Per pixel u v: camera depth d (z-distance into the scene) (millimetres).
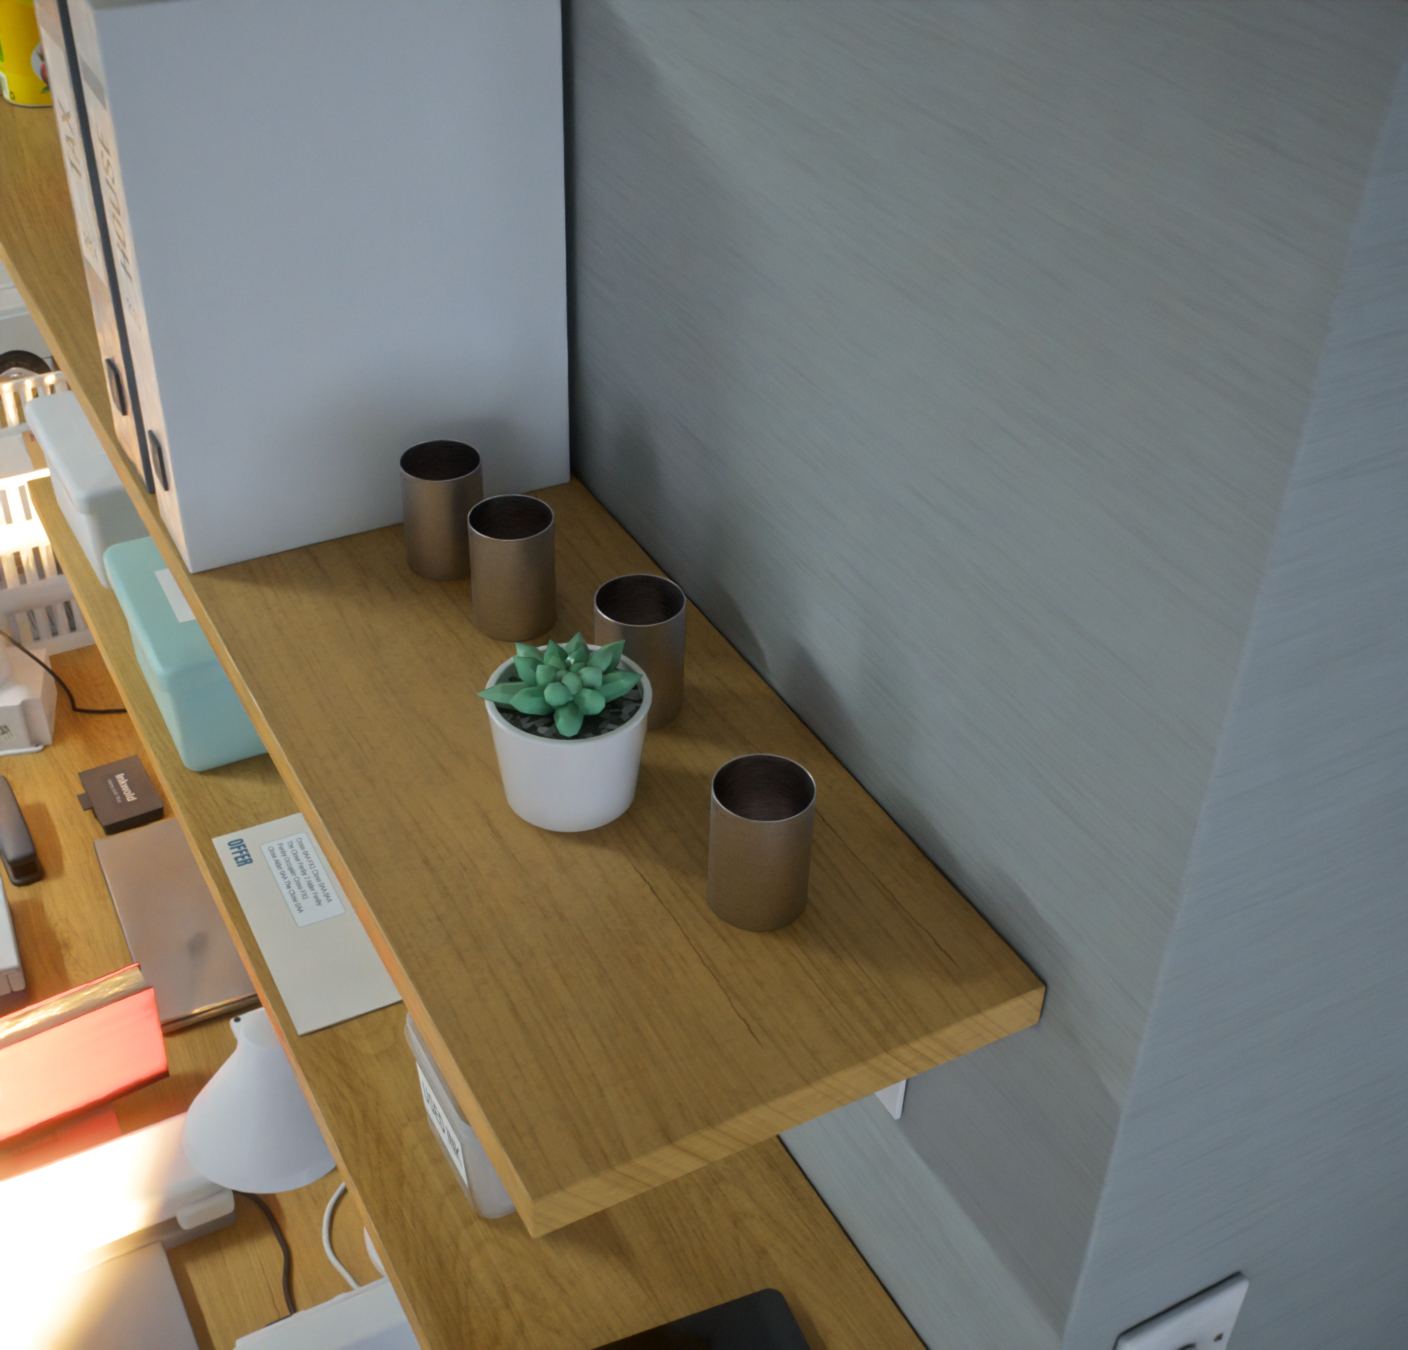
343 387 1052
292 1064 1235
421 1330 1059
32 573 2324
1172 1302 945
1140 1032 771
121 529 1616
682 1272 1093
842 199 801
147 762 2234
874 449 835
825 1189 1132
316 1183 1741
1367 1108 926
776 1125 780
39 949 1979
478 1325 1062
